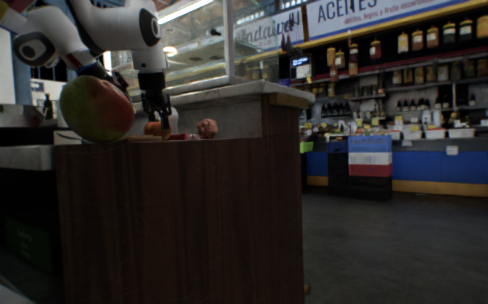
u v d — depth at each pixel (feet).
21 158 1.576
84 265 1.525
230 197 2.512
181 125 4.470
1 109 4.915
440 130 12.596
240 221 2.627
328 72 17.141
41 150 1.424
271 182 3.069
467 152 12.460
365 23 13.597
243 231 2.664
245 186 2.690
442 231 8.378
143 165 1.814
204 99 3.420
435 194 13.310
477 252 6.852
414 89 16.889
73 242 1.482
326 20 14.589
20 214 3.418
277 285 3.168
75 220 1.490
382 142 12.332
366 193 14.152
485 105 14.244
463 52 13.295
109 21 2.133
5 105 4.930
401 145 13.925
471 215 9.827
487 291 5.190
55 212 3.443
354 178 13.139
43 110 5.538
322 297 5.210
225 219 2.457
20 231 3.087
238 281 2.602
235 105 3.805
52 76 38.294
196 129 4.276
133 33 2.166
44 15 2.532
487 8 11.394
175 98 3.728
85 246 1.530
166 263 1.956
